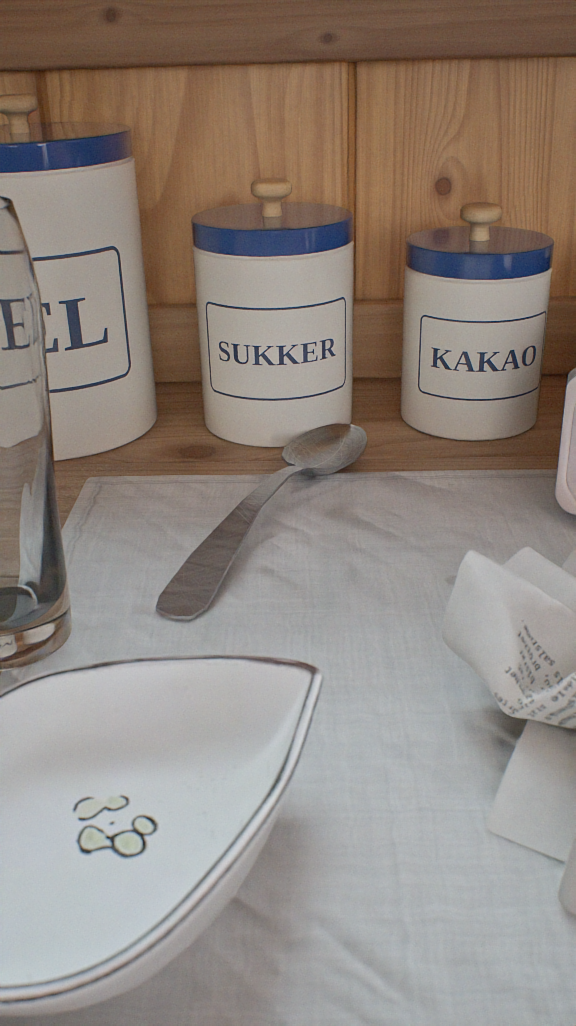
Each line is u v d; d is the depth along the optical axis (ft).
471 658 1.000
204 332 1.712
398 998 0.748
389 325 2.007
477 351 1.662
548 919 0.812
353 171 1.953
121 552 1.401
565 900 0.813
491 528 1.440
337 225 1.609
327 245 1.605
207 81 1.847
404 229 1.972
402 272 2.013
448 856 0.876
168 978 0.768
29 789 0.905
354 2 1.741
